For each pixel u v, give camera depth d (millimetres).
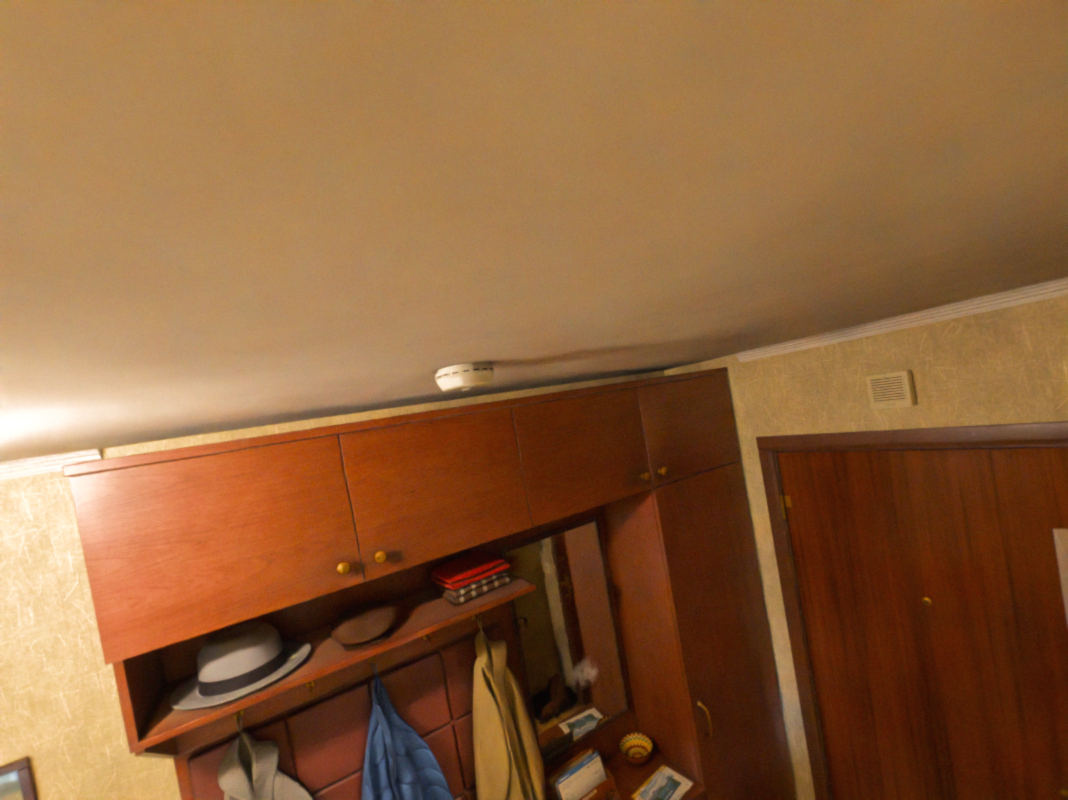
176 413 807
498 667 1632
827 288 684
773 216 329
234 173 175
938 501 1468
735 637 1933
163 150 156
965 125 239
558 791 1757
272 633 1233
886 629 1658
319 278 297
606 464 1647
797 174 264
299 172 182
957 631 1477
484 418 1414
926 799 1629
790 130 214
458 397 1691
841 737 1864
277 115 149
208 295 292
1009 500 1323
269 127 154
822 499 1784
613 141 199
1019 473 1296
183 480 1023
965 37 169
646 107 179
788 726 2065
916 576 1552
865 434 1605
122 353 386
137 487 981
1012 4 156
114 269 235
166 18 111
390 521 1247
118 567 955
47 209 176
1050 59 192
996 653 1401
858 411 1624
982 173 313
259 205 200
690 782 1796
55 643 1162
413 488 1286
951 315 1358
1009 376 1281
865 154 253
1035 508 1279
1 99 125
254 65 129
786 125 209
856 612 1739
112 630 943
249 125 151
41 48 113
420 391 1196
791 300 741
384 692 1469
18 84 121
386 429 1260
